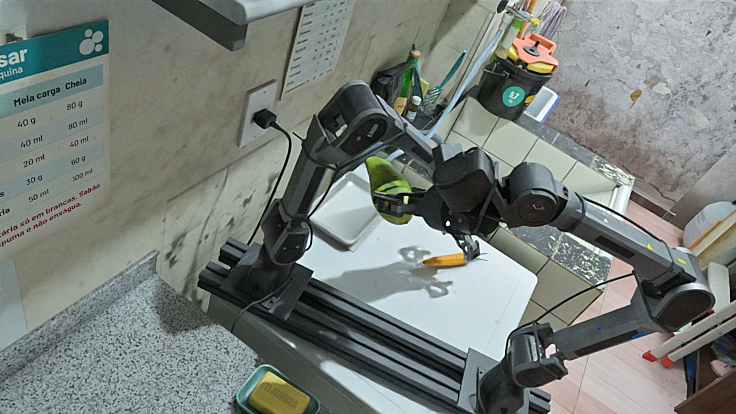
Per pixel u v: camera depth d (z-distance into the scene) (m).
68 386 0.783
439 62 1.694
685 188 3.365
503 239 1.408
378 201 0.822
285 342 0.991
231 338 0.923
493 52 1.909
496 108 1.814
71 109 0.586
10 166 0.559
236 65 0.821
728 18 2.848
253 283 0.954
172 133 0.781
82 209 0.696
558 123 3.573
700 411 2.267
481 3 1.543
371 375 0.995
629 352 2.510
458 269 1.279
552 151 1.826
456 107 1.807
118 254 0.843
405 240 1.292
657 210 3.512
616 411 2.229
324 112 0.805
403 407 0.969
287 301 0.996
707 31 2.921
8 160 0.553
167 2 0.527
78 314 0.825
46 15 0.503
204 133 0.854
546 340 0.935
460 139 1.982
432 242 1.318
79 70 0.565
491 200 0.717
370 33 1.206
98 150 0.659
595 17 3.161
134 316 0.894
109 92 0.628
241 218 1.181
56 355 0.809
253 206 1.200
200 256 1.111
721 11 2.848
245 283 0.988
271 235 0.914
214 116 0.851
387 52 1.373
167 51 0.672
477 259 1.327
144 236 0.879
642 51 3.125
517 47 1.731
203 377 0.858
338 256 1.183
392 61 1.449
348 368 0.990
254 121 0.951
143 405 0.798
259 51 0.854
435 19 1.565
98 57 0.577
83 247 0.756
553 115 3.564
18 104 0.525
